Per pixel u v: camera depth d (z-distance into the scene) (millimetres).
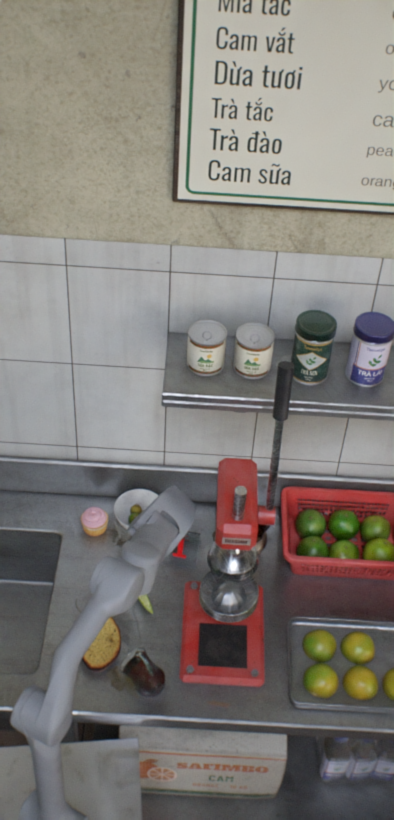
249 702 1847
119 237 1751
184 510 1708
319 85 1520
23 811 1599
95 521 2103
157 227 1733
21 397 2033
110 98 1566
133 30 1487
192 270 1791
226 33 1468
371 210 1673
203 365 1778
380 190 1646
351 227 1718
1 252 1779
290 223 1717
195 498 2211
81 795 1752
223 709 1833
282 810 2316
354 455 2117
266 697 1857
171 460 2150
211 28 1464
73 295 1841
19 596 2241
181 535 1677
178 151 1609
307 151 1600
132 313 1866
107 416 2062
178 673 1886
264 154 1607
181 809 2305
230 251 1759
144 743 2177
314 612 2009
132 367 1963
